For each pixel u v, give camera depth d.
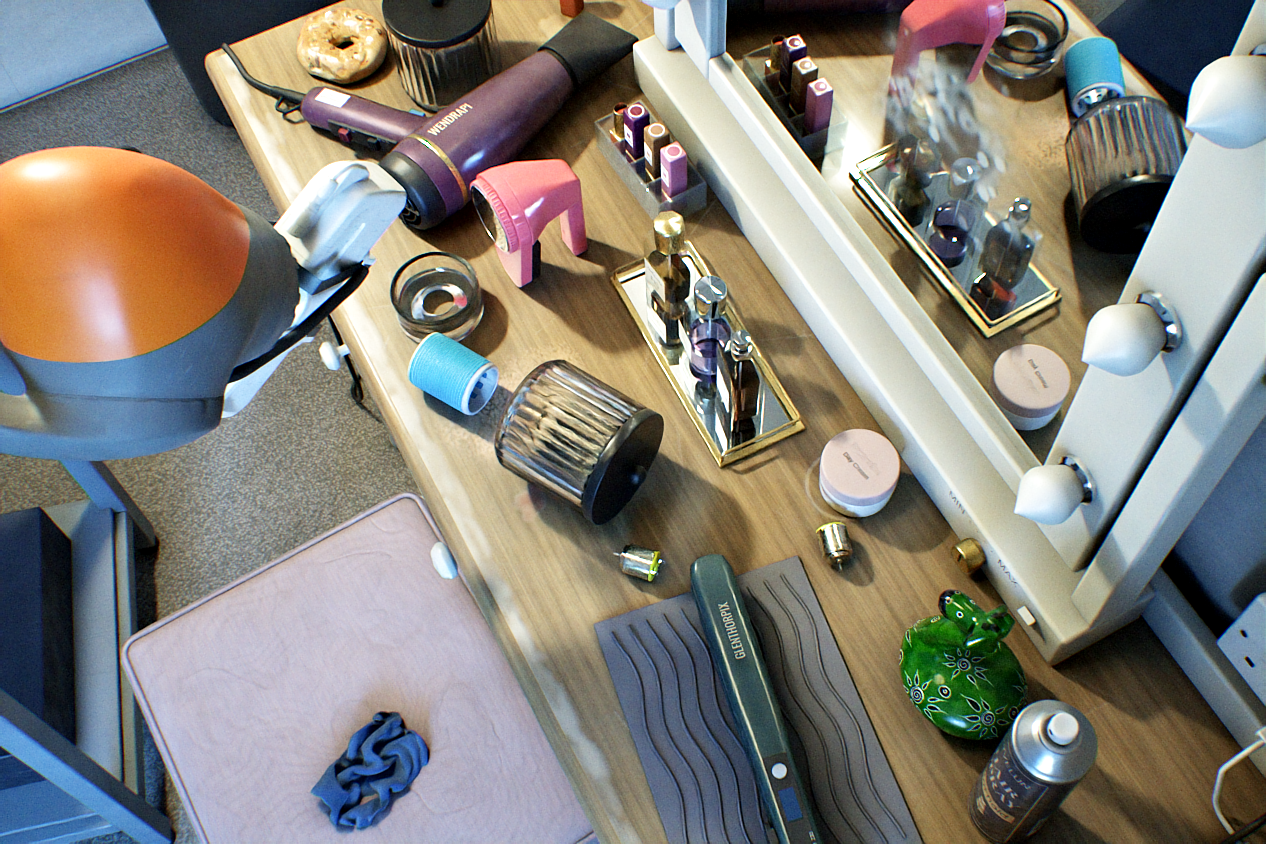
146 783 1.830
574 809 1.337
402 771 1.347
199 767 1.367
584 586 1.121
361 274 0.982
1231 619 1.050
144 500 2.029
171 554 1.986
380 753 1.352
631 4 1.423
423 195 1.237
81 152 0.718
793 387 1.203
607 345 1.229
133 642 1.438
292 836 1.324
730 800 1.033
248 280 0.780
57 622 1.724
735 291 1.252
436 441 1.189
